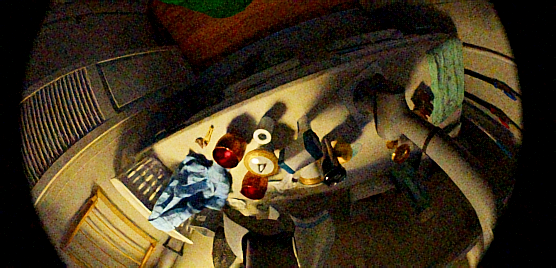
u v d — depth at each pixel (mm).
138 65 702
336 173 272
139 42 922
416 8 393
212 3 672
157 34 1115
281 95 376
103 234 238
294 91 367
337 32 969
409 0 367
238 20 1028
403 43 286
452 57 184
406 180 336
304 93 365
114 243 270
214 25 1061
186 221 575
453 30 204
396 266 208
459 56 162
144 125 838
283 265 100
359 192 456
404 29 630
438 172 384
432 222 244
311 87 355
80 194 217
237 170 530
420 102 279
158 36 1126
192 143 503
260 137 365
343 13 878
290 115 399
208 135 472
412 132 159
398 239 307
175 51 1104
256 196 465
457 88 220
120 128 606
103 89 430
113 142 559
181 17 1026
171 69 1011
